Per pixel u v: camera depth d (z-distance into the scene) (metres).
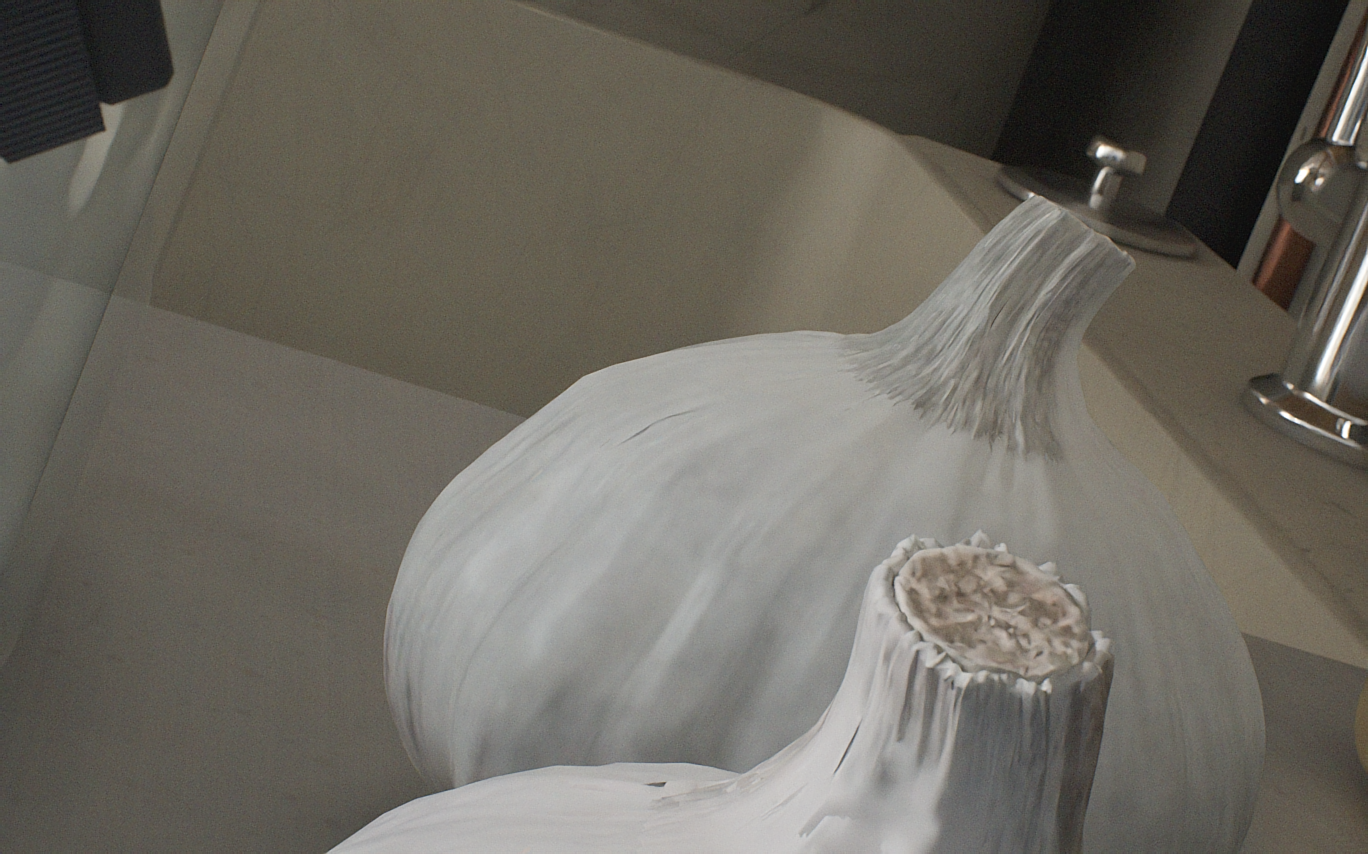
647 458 0.165
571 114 0.890
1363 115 0.704
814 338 0.180
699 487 0.162
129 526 0.227
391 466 0.265
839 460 0.163
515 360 0.909
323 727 0.203
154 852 0.176
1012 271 0.170
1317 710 0.297
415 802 0.107
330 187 0.885
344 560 0.237
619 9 0.967
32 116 0.062
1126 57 1.236
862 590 0.157
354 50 0.874
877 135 0.894
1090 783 0.091
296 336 0.896
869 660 0.090
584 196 0.898
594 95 0.889
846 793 0.090
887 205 0.871
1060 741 0.089
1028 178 0.857
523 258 0.901
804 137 0.903
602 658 0.159
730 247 0.910
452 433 0.282
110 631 0.206
